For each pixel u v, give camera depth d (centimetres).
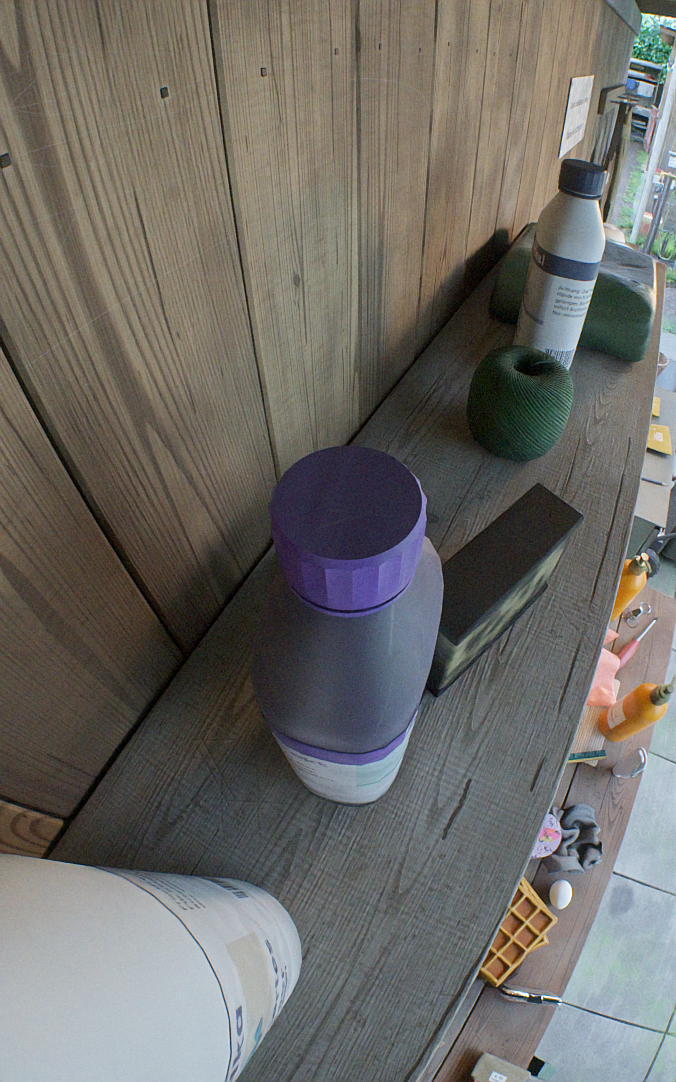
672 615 117.2
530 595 31.5
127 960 6.9
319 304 30.2
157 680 30.1
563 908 80.8
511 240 68.9
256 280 23.9
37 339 14.8
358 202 29.0
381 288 37.0
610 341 48.4
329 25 18.4
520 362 38.2
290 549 11.6
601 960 132.3
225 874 24.2
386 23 21.7
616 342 48.2
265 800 26.6
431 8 24.3
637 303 46.9
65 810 25.2
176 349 21.2
